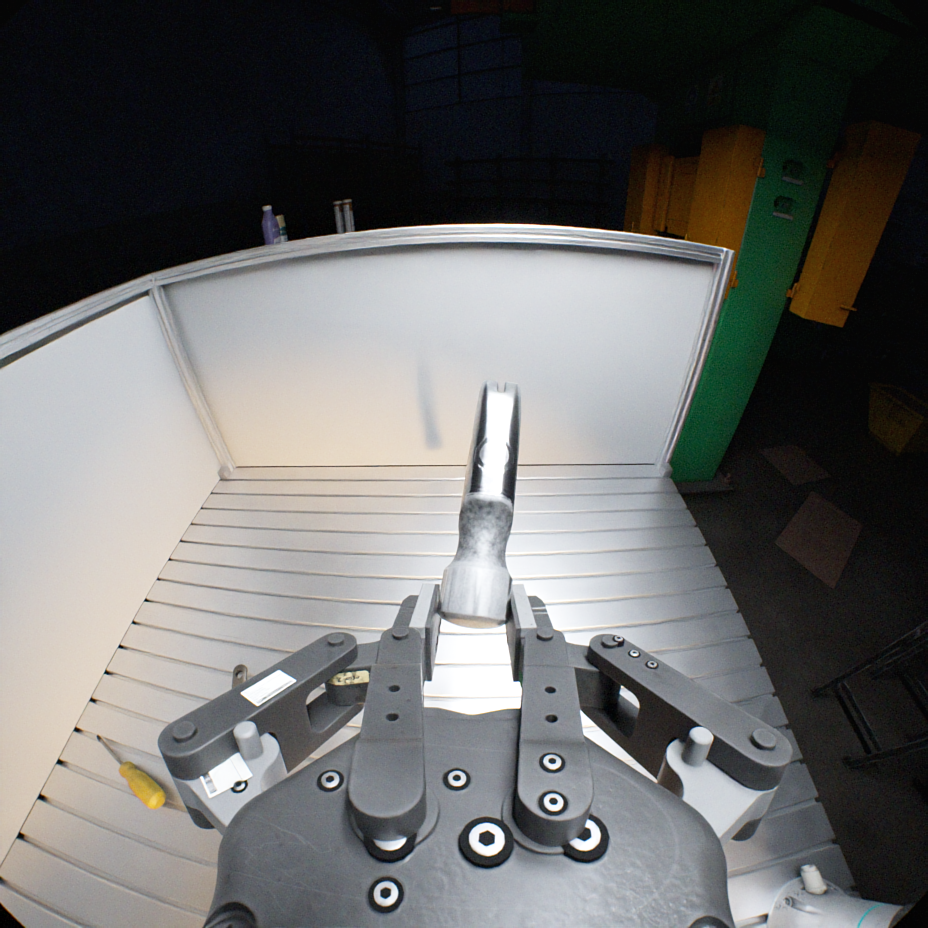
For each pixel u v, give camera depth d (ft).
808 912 0.719
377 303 2.363
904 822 2.089
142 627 1.960
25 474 1.320
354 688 0.308
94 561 1.741
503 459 0.459
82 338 1.632
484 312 2.398
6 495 1.213
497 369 2.672
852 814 2.310
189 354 2.561
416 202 28.683
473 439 0.492
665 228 5.774
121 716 1.490
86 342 1.664
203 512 2.843
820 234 3.516
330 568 2.425
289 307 2.362
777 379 11.050
